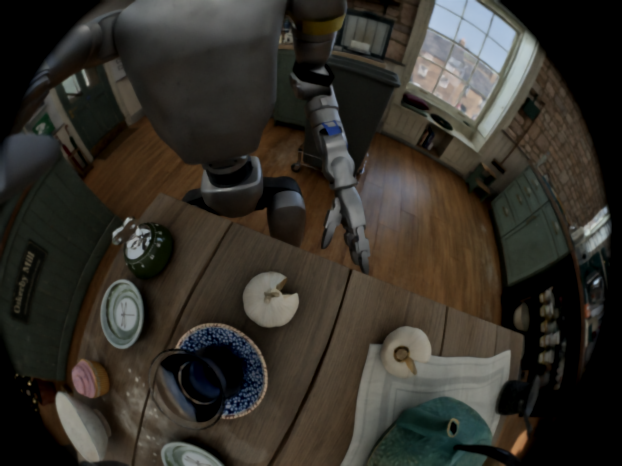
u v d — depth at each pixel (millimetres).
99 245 899
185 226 247
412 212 1352
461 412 88
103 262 937
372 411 154
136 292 174
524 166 987
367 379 174
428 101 1453
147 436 99
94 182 1316
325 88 262
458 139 1390
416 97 1370
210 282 215
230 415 129
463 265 1170
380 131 1878
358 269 1096
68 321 580
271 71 157
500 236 1262
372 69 709
